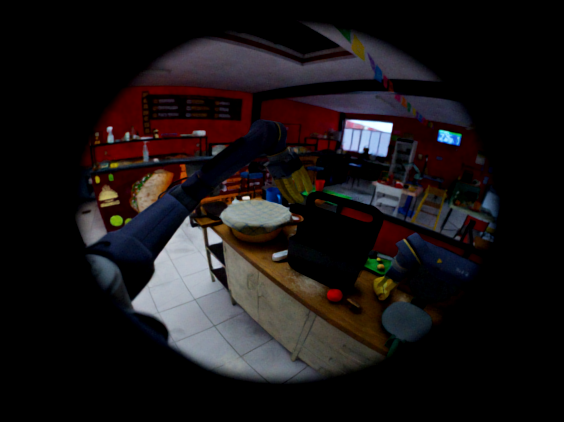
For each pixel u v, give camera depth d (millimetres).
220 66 2415
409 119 5342
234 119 4659
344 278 671
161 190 2485
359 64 1999
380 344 455
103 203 1943
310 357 795
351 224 691
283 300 813
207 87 3825
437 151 4995
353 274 643
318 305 634
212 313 1315
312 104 5869
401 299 649
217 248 1462
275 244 1015
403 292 688
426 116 4407
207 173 516
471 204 2533
